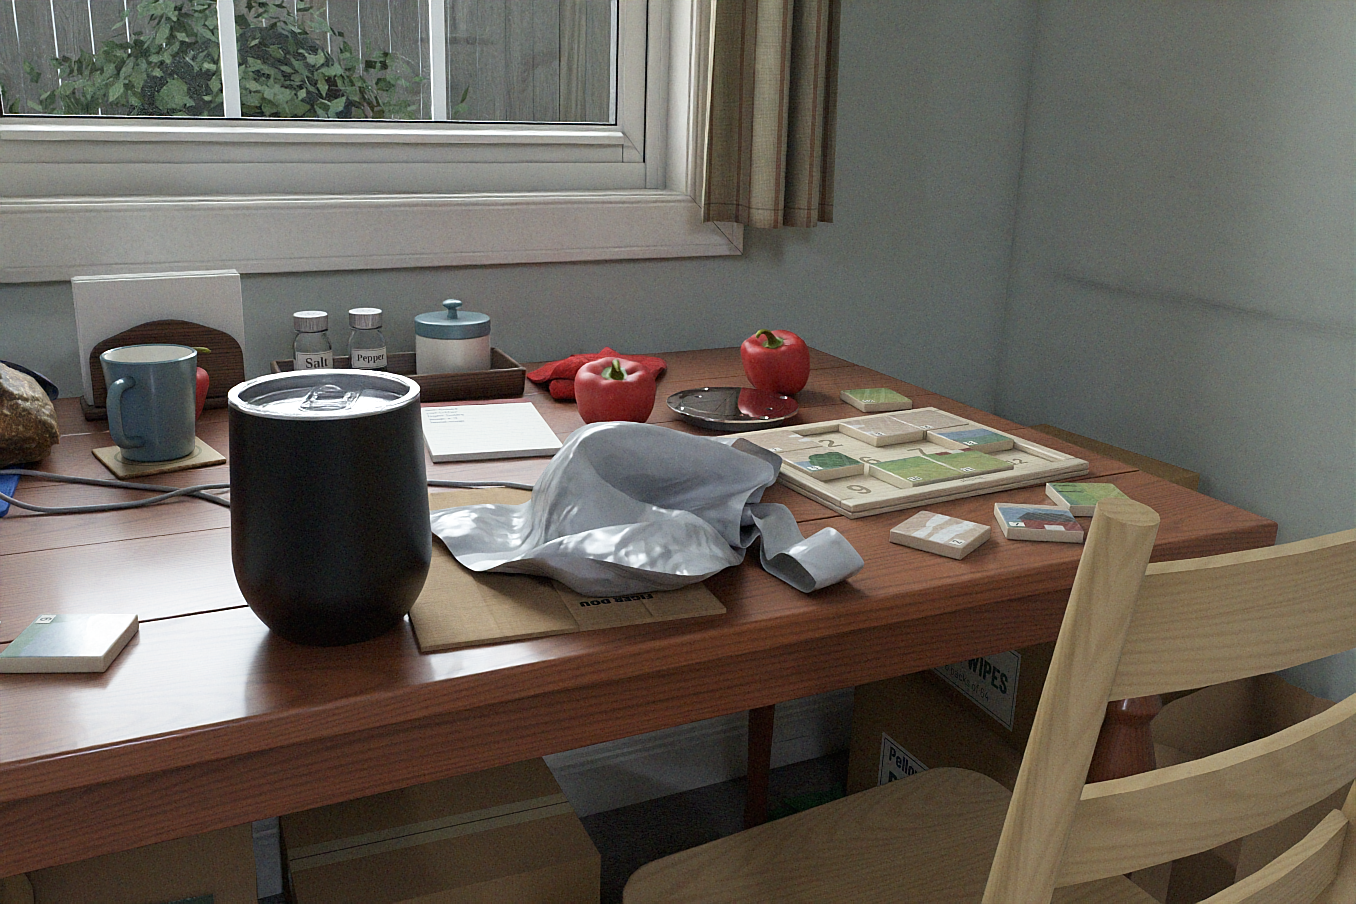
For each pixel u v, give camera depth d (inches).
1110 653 22.12
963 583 35.98
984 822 44.63
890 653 38.49
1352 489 58.53
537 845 60.31
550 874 58.86
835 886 40.80
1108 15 68.99
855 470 44.70
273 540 28.96
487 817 62.43
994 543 39.08
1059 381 75.35
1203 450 66.13
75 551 36.09
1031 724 61.51
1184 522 41.57
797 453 45.77
